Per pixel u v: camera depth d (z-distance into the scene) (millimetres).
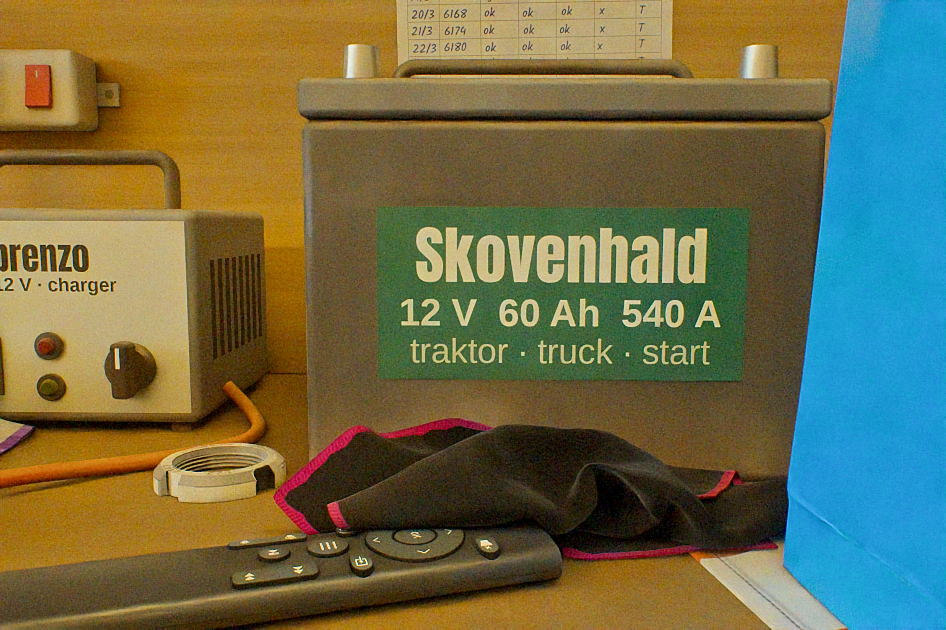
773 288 374
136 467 398
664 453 384
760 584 275
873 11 226
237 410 533
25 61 592
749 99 363
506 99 364
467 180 370
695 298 374
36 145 638
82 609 230
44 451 436
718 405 381
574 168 369
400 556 263
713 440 383
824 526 256
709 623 252
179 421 475
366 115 368
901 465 217
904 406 216
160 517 340
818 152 366
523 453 309
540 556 272
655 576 285
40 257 460
